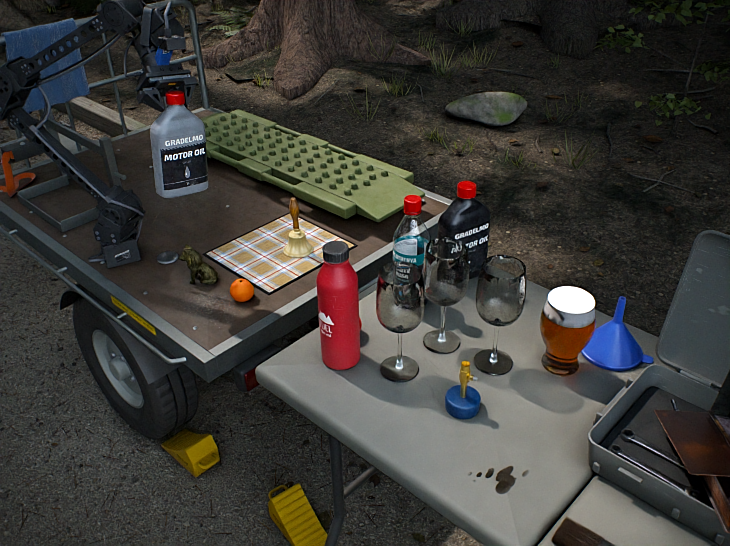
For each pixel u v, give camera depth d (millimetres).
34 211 2115
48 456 2127
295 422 2224
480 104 3995
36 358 2509
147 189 2235
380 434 1176
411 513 1931
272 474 2053
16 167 3856
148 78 1466
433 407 1226
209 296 1740
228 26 5466
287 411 2265
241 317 1666
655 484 1013
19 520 1937
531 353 1340
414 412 1217
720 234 1106
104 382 2204
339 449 1439
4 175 2339
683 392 1192
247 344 1611
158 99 1489
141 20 1468
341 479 1492
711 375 1167
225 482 2032
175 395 1963
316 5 4894
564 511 1059
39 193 2214
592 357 1309
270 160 2200
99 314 1945
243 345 1602
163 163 1511
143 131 2637
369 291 1884
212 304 1711
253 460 2099
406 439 1165
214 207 2125
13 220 2082
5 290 2868
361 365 1321
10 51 2190
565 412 1210
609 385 1263
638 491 1048
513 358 1329
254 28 5123
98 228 1813
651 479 1014
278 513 1854
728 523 917
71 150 2725
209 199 2169
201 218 2070
